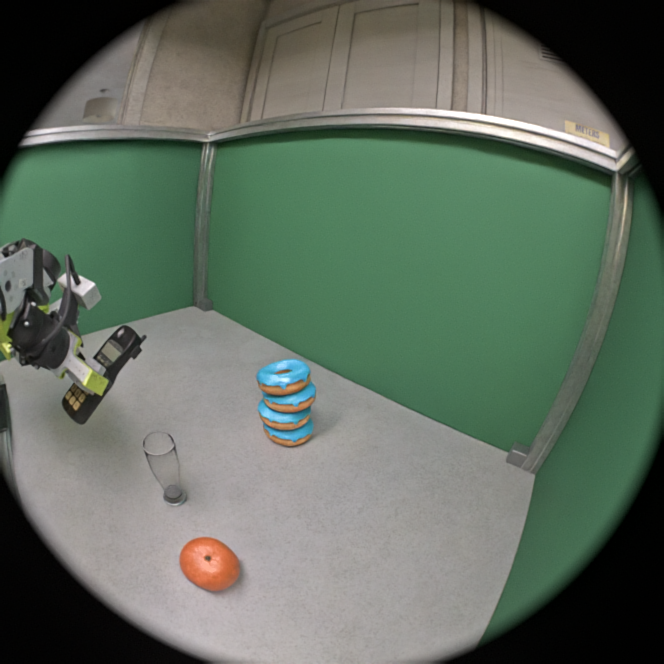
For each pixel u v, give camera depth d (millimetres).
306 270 811
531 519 370
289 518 412
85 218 691
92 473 385
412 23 614
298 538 379
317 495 462
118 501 357
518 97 531
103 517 318
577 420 391
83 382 280
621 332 303
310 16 799
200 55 842
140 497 380
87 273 756
